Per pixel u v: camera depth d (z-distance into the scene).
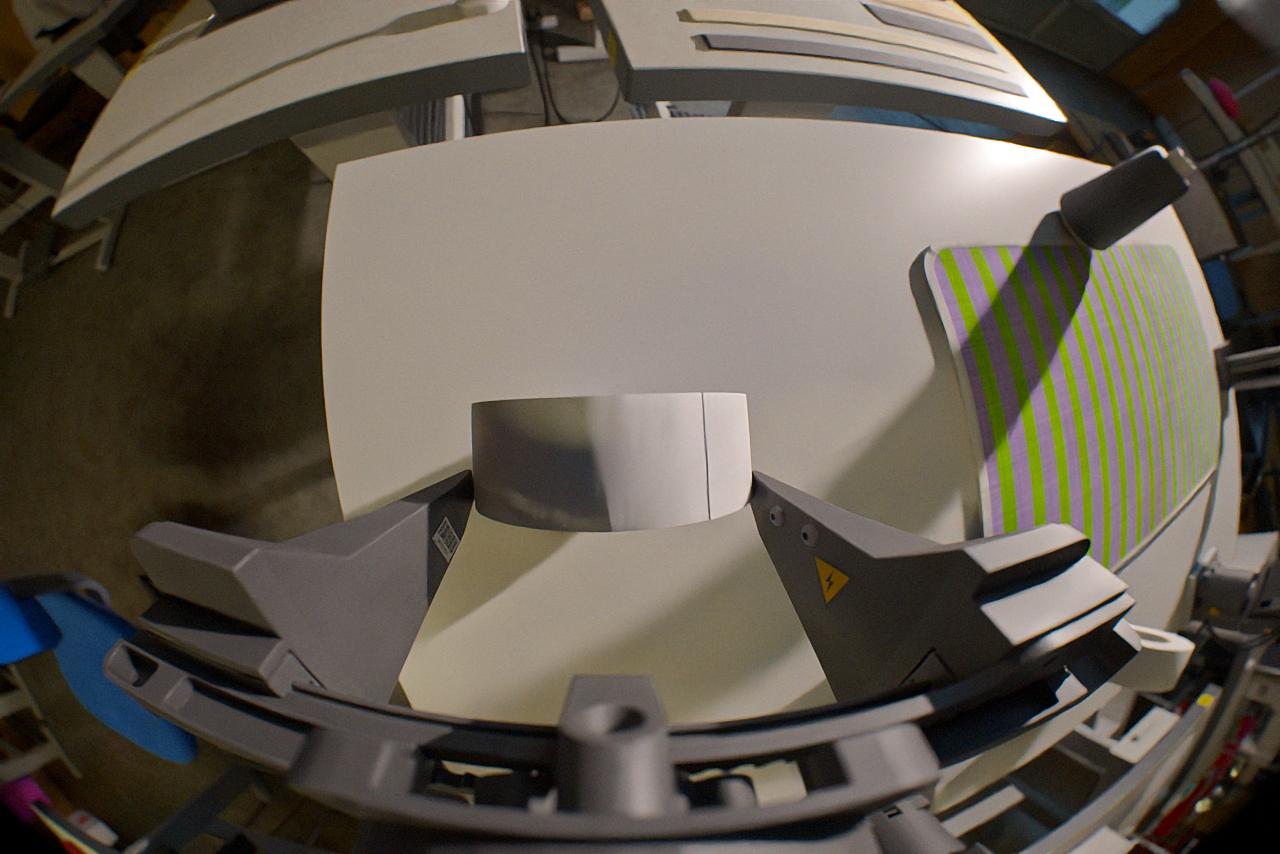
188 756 0.255
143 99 0.232
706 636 0.151
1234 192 1.335
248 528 0.801
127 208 0.978
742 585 0.157
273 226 0.995
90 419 0.797
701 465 0.094
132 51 0.631
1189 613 0.140
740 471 0.104
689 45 0.260
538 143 0.200
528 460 0.092
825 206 0.202
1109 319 0.204
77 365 0.829
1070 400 0.186
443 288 0.179
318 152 0.383
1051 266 0.208
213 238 0.974
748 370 0.179
